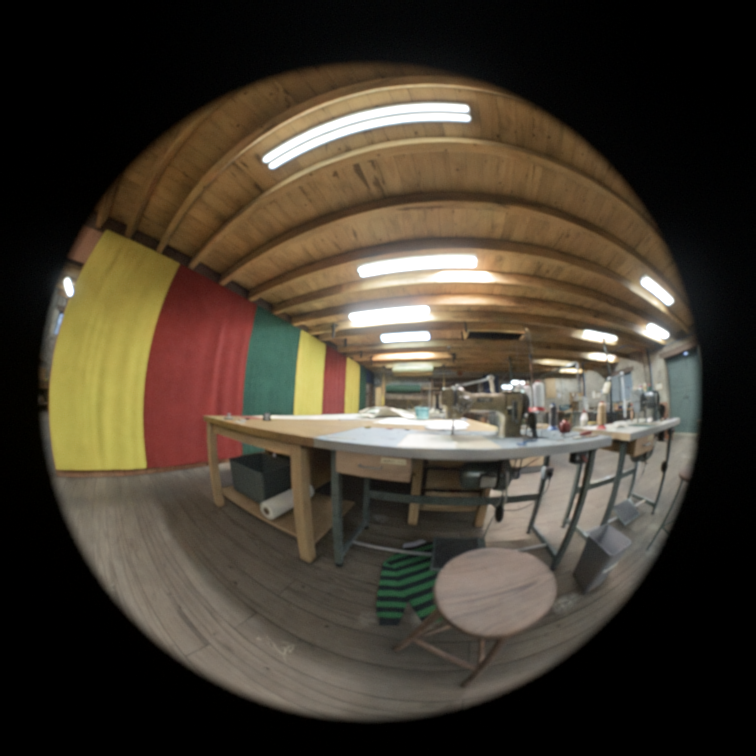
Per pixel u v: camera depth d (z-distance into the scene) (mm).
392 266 2173
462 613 162
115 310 560
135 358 950
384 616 431
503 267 1806
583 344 3152
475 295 2587
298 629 306
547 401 6367
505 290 2288
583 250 821
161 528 516
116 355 692
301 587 581
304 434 892
